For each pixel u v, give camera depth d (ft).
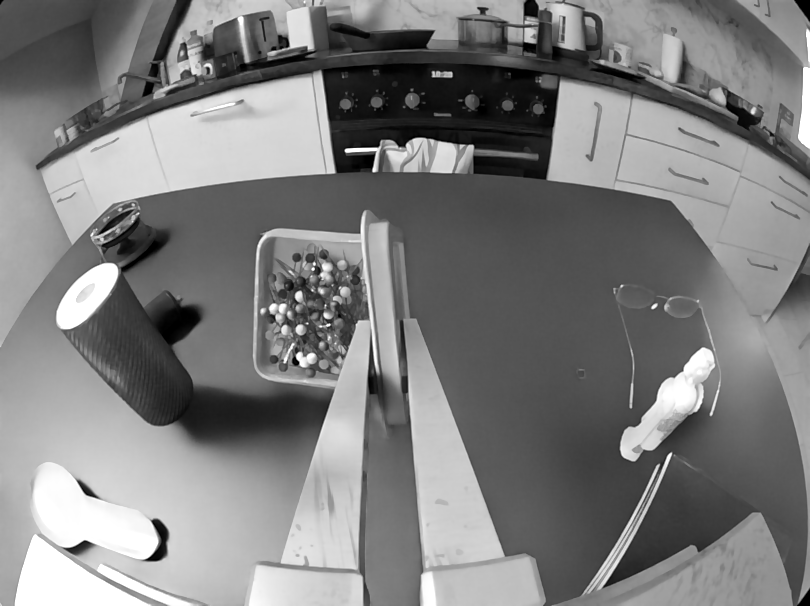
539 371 1.045
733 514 0.484
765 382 0.849
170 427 0.937
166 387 0.787
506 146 2.859
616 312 1.194
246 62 3.064
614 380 0.991
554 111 2.545
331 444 0.245
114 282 0.609
